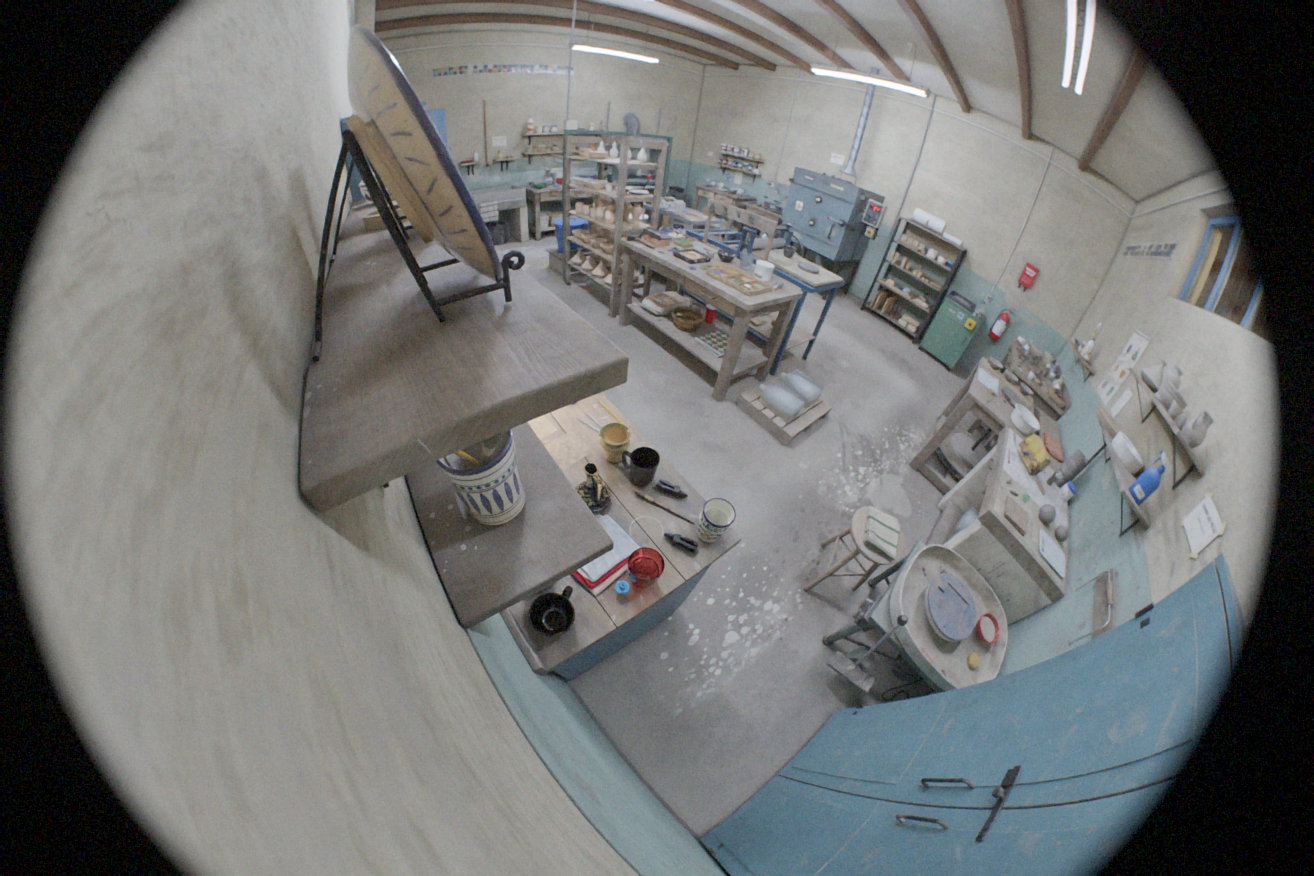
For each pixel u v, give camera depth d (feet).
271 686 0.165
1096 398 4.007
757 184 16.100
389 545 0.784
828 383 9.294
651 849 0.860
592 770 1.300
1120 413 2.865
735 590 5.172
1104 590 1.682
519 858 0.282
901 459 7.489
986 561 3.580
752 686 4.141
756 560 5.551
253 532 0.258
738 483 6.628
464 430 0.557
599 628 2.399
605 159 7.893
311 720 0.187
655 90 13.861
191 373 0.199
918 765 1.549
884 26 3.935
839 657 3.962
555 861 0.346
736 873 1.550
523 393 0.594
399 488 1.220
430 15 5.103
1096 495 2.829
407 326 0.724
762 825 2.150
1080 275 5.837
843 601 5.066
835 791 2.021
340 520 0.545
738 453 7.153
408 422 0.523
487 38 8.068
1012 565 3.202
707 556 2.884
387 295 0.840
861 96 9.255
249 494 0.276
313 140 0.858
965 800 0.855
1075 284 6.170
